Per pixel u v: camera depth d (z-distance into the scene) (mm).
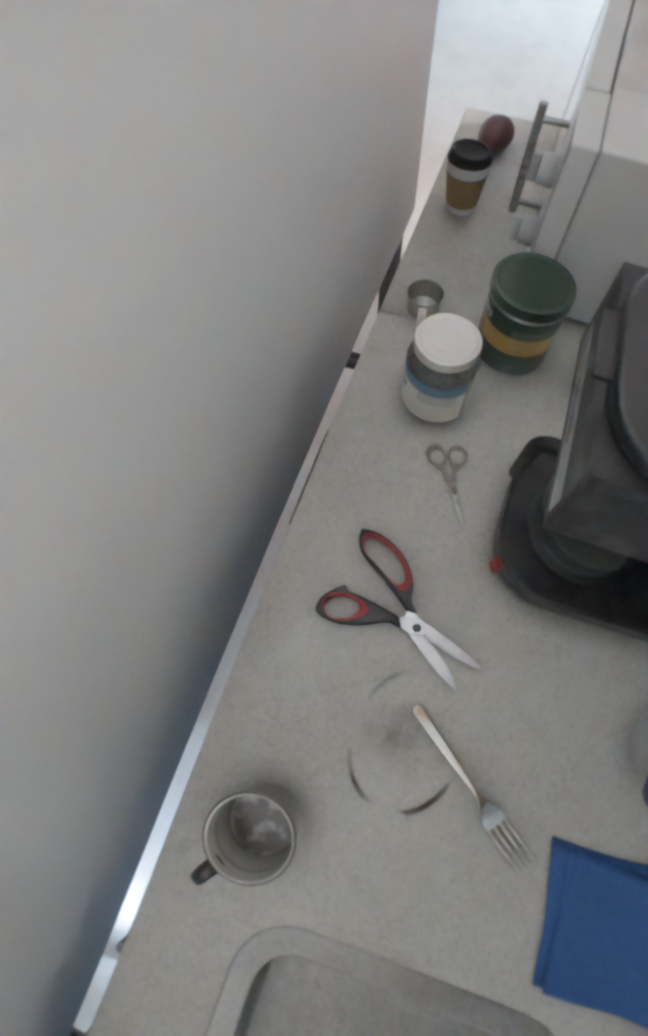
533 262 612
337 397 1743
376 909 492
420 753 545
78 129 213
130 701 477
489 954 473
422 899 494
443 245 789
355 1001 568
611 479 312
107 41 210
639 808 514
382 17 506
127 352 312
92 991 1176
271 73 346
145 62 234
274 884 503
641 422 305
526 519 593
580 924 473
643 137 500
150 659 496
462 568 613
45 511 286
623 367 320
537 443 498
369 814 525
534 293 594
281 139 398
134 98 237
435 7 681
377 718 560
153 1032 458
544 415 679
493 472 653
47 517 289
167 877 507
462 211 798
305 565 621
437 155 2172
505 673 571
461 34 2540
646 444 300
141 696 500
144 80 238
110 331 289
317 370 743
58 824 401
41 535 288
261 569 1552
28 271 218
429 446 665
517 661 574
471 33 2541
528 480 609
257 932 487
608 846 503
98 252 256
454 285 759
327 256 614
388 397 695
